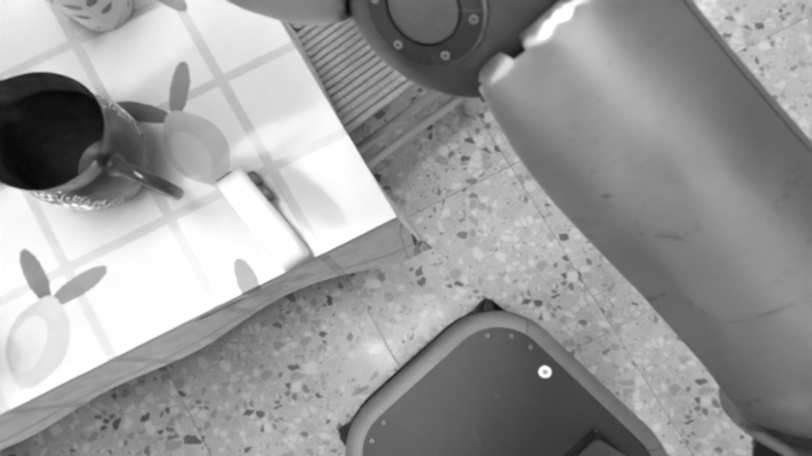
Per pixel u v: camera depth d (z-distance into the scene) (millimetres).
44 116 554
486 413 1057
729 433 1282
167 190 514
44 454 1302
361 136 1384
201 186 598
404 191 1364
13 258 592
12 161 532
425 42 199
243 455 1294
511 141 216
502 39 191
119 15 606
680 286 220
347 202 594
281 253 554
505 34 190
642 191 204
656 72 191
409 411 1060
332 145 602
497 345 1072
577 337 1314
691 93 194
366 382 1310
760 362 223
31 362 578
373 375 1311
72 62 618
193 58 617
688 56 194
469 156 1372
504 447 1049
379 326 1325
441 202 1360
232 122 607
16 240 595
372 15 201
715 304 217
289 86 611
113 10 593
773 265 205
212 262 588
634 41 189
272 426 1301
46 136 569
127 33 621
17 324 583
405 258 755
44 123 559
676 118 194
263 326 1330
